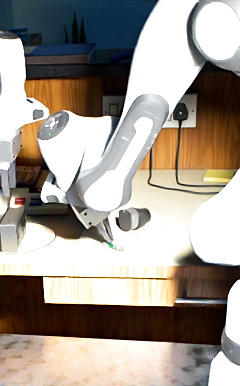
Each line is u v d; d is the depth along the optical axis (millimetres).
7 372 1421
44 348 1495
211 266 1454
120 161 1158
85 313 2335
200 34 906
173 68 1042
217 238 1079
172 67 1041
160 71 1050
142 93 1072
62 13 6183
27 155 2078
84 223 1433
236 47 886
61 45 1921
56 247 1577
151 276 1485
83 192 1225
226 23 871
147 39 1036
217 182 1914
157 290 1517
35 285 2306
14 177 1558
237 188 1057
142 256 1512
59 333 2391
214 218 1077
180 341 2338
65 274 1513
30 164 2091
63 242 1600
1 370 1428
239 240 1076
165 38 1010
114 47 6268
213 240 1082
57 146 1252
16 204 1763
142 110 1079
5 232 1539
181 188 1885
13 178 1559
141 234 1618
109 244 1550
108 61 1766
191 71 1054
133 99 1084
